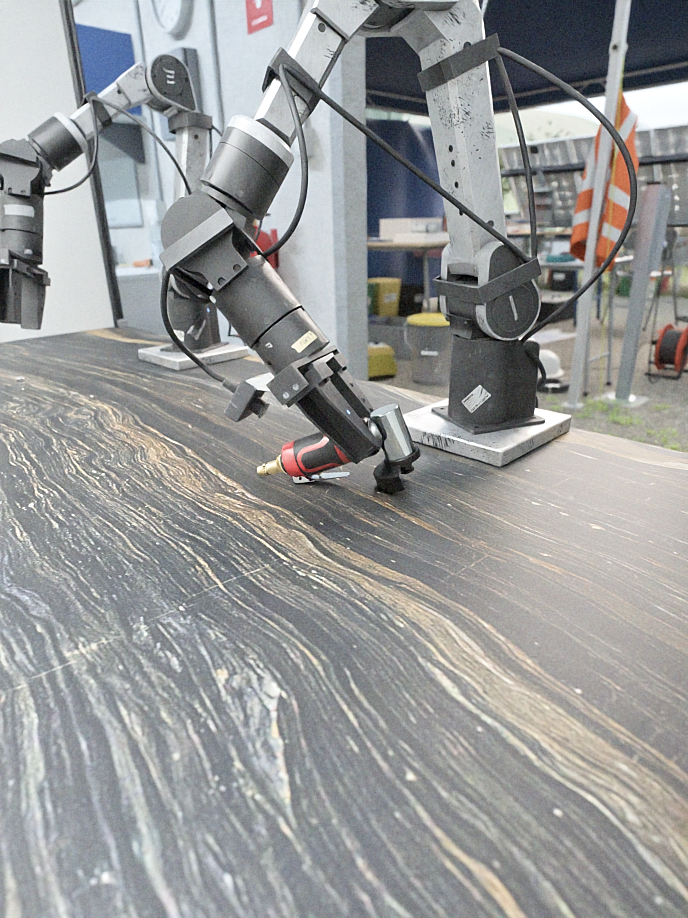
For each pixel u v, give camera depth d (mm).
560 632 328
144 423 702
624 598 356
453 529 441
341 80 1796
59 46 1187
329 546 423
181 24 2242
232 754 259
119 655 321
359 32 500
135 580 389
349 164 1899
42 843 223
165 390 841
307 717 277
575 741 260
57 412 754
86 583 387
